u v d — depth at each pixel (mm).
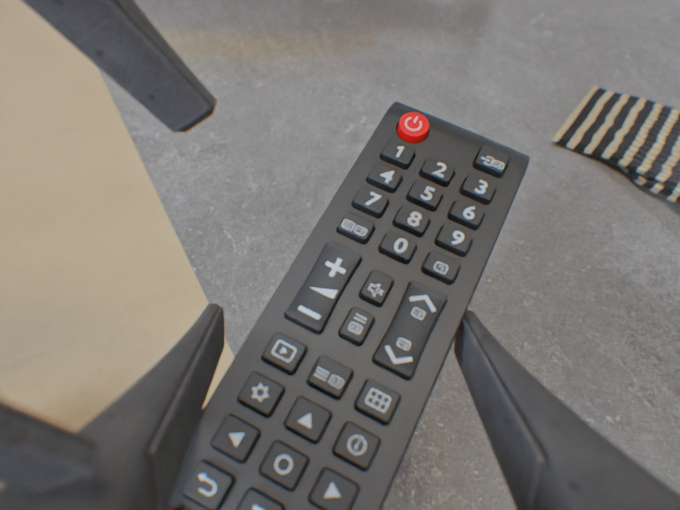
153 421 101
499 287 264
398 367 137
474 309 256
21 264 271
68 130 336
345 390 137
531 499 98
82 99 356
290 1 438
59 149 325
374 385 135
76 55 388
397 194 162
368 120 344
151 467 94
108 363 238
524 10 436
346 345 142
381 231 156
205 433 131
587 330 250
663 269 274
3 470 72
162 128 335
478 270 152
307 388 137
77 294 260
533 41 407
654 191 302
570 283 267
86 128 338
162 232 286
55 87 363
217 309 151
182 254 277
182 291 263
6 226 286
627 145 322
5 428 67
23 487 78
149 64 123
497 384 119
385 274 148
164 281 266
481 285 265
